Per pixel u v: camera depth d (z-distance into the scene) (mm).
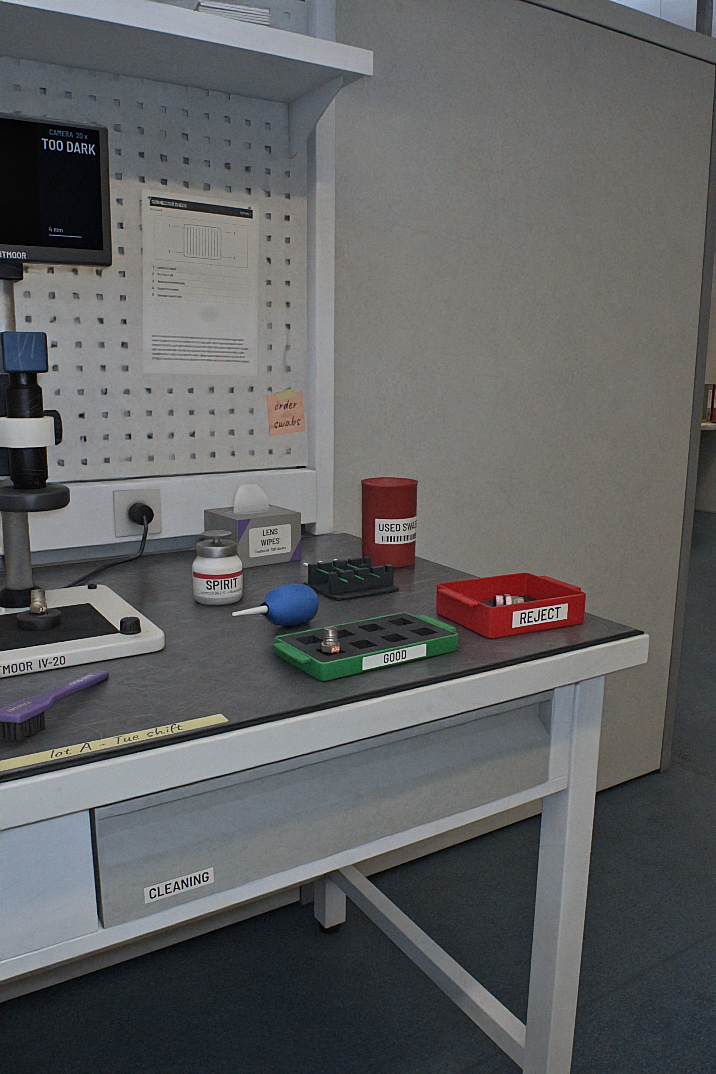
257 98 1430
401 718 858
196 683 860
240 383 1510
